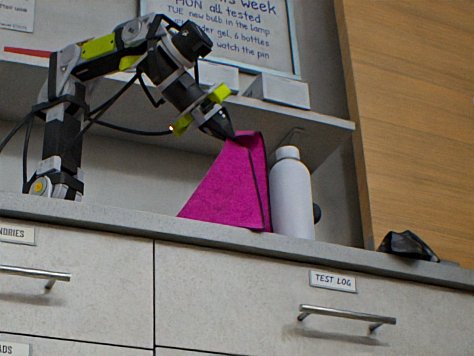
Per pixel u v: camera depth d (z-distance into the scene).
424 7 2.396
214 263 1.472
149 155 2.166
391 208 2.126
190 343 1.417
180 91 1.585
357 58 2.250
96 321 1.385
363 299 1.534
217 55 2.310
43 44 2.182
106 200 2.096
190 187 2.170
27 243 1.390
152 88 1.964
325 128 2.084
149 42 1.571
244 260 1.490
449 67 2.346
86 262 1.410
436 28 2.382
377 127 2.194
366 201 2.126
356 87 2.216
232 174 1.585
